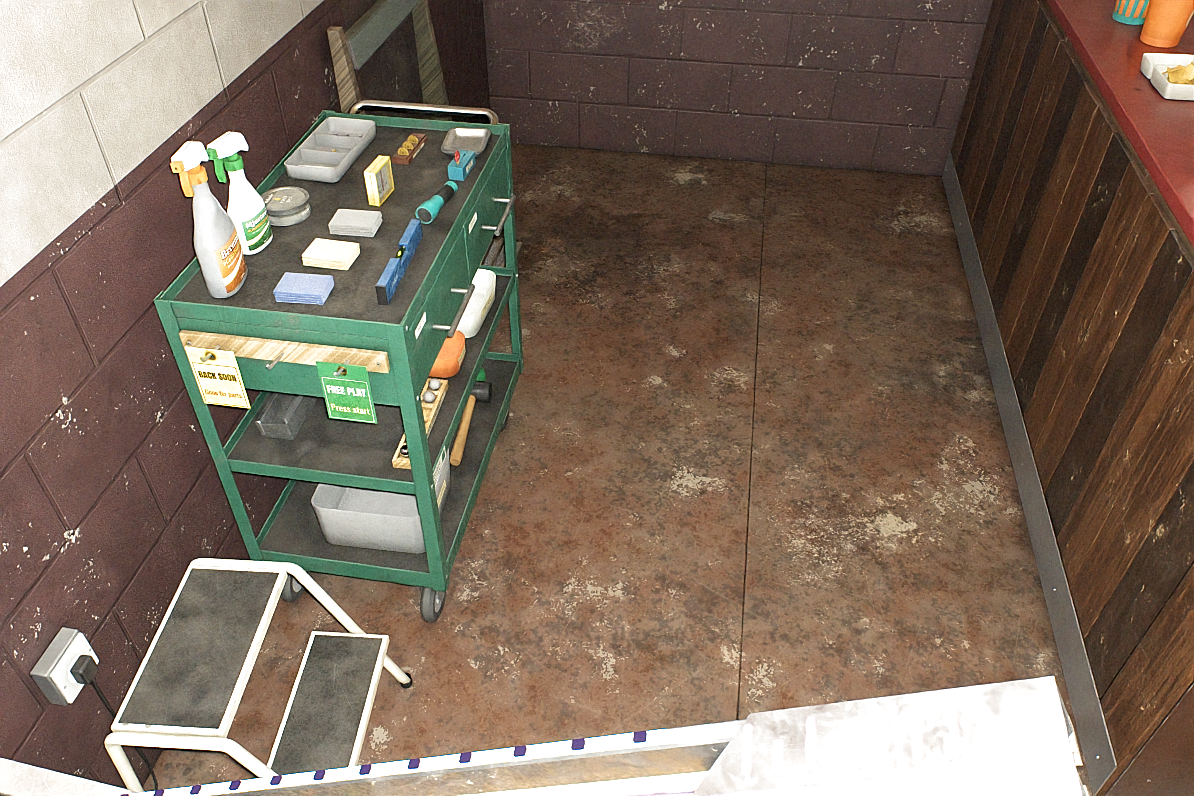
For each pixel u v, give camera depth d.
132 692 1.578
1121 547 1.847
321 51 2.290
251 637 1.660
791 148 3.805
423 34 2.858
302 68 2.201
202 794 0.665
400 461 1.867
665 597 2.211
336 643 1.883
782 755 0.468
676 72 3.679
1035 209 2.585
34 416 1.447
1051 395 2.313
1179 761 1.715
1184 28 2.357
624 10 3.556
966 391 2.774
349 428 1.968
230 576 1.762
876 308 3.091
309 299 1.635
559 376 2.826
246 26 1.934
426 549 1.943
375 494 2.206
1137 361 1.871
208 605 1.712
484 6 3.636
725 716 1.979
